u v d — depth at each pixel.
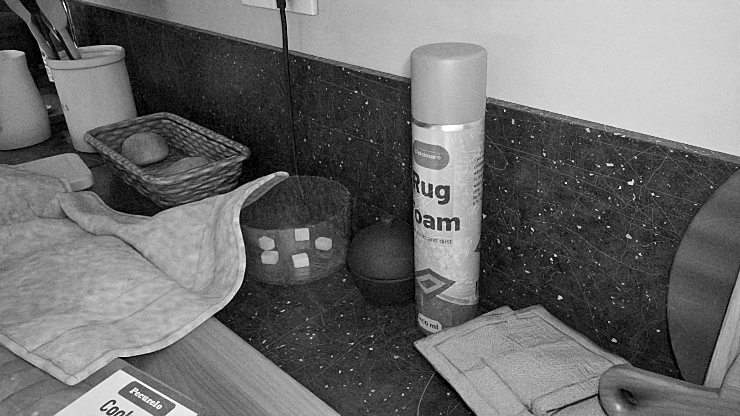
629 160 0.417
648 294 0.441
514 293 0.551
